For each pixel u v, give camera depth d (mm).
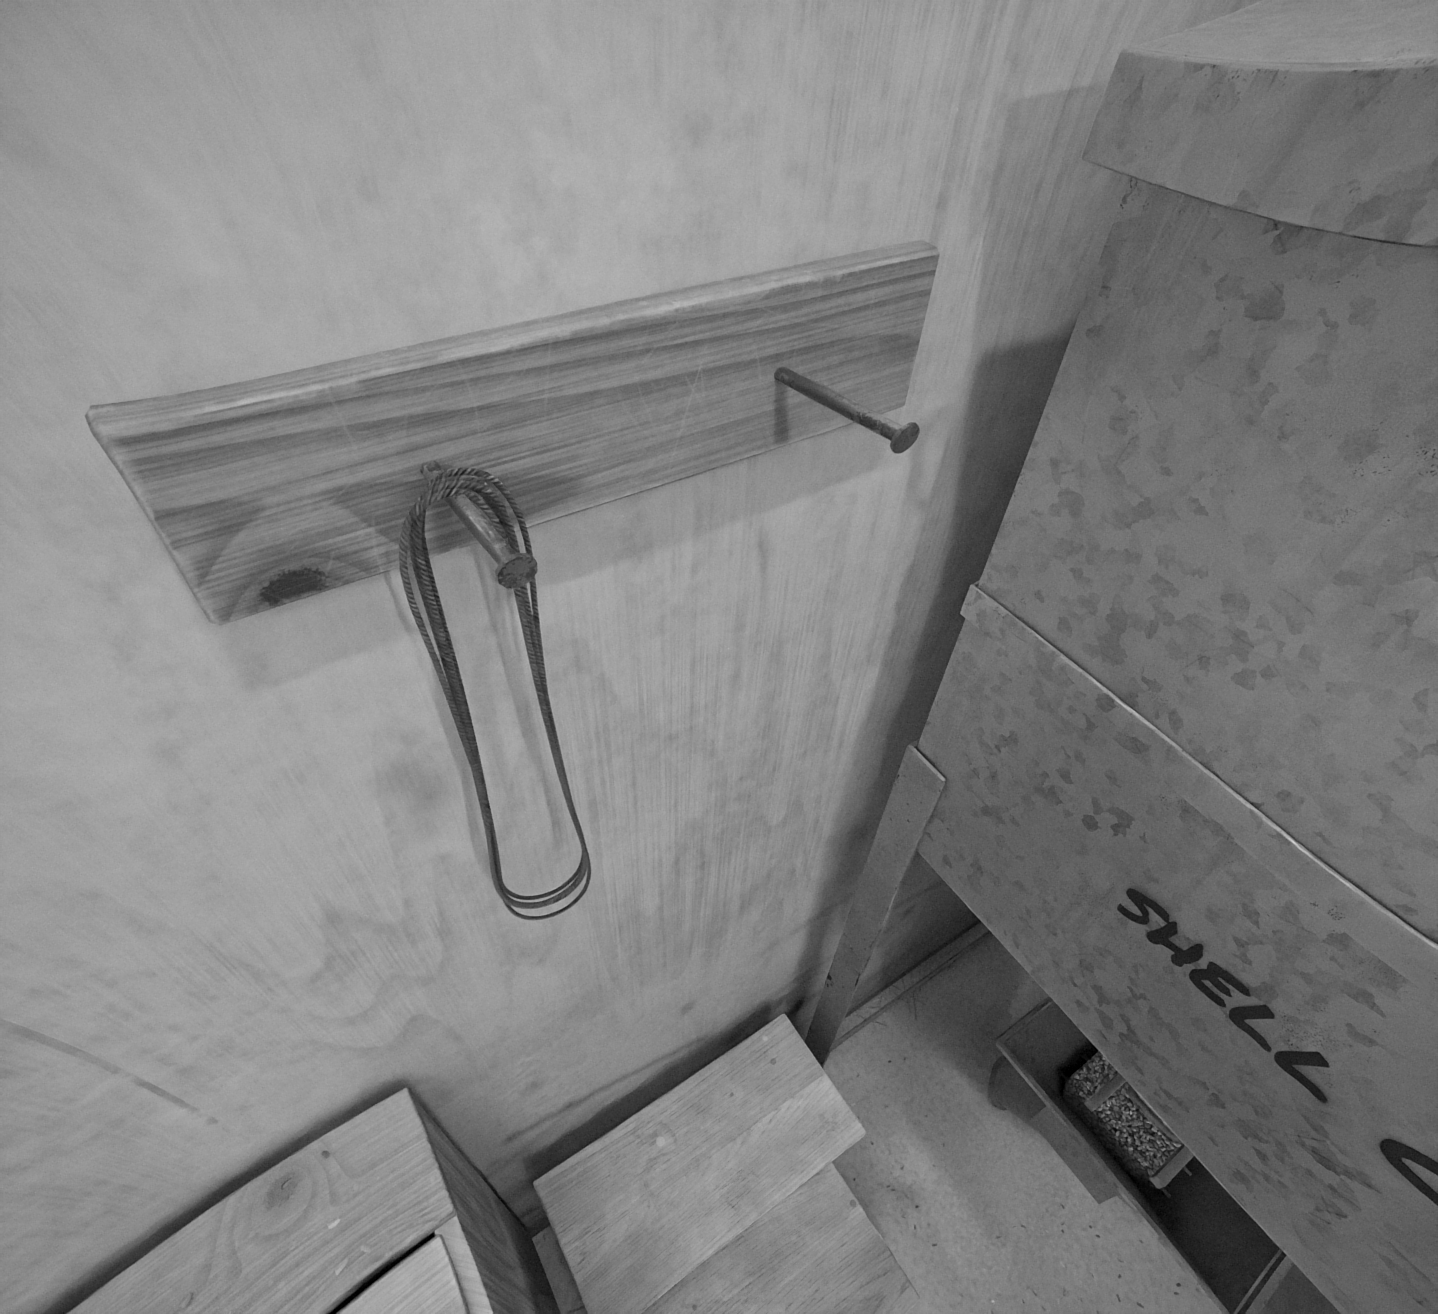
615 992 871
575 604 457
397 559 353
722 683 597
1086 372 440
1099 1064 1244
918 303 431
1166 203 374
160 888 421
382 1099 723
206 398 277
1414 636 359
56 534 290
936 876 1340
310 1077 628
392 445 318
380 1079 697
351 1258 607
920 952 1677
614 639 496
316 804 445
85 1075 484
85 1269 622
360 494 324
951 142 398
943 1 351
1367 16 344
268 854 449
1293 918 463
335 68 253
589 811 608
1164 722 486
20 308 253
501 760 510
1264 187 327
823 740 760
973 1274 1395
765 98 331
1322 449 359
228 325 277
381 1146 654
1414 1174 478
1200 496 414
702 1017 1108
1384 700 378
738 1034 1275
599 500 394
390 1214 624
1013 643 559
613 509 428
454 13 260
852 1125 1087
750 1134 1072
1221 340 376
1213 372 385
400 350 308
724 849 793
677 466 409
